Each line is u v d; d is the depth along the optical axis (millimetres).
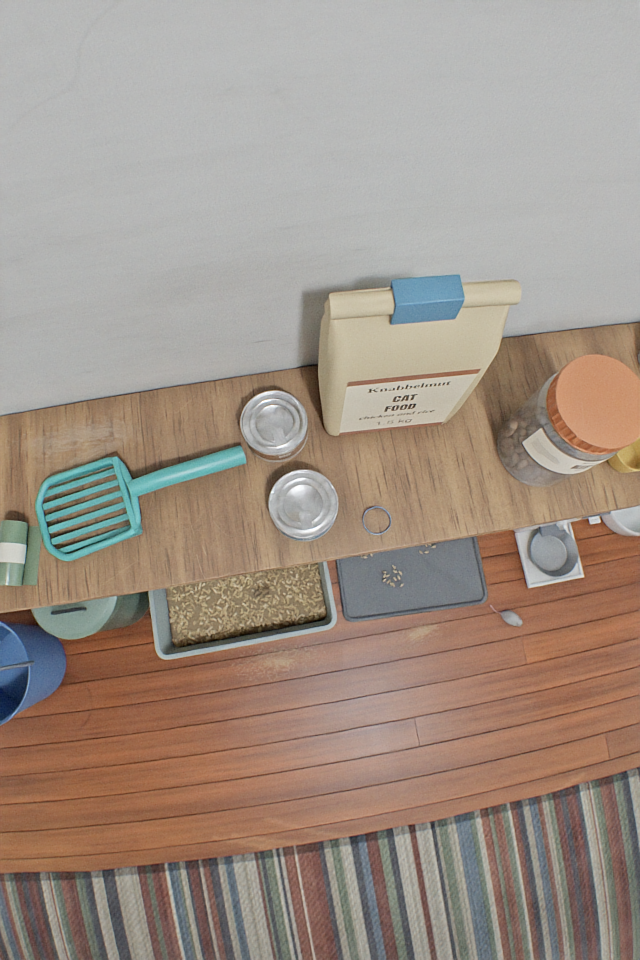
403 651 1475
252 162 359
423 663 1468
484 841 1352
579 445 509
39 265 419
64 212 369
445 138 362
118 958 1260
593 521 1334
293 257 475
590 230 496
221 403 683
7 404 654
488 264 535
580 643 1483
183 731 1418
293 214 420
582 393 508
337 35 273
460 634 1487
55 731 1410
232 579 1466
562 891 1316
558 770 1401
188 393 686
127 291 480
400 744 1417
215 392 687
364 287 543
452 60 298
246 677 1454
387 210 432
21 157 312
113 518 640
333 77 301
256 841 1353
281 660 1466
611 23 271
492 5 261
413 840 1353
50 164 324
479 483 662
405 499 656
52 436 670
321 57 286
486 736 1423
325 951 1279
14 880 1303
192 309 529
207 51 270
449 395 562
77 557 615
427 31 276
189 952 1272
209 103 305
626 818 1362
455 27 275
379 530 647
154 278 469
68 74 265
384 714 1435
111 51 257
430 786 1391
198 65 278
